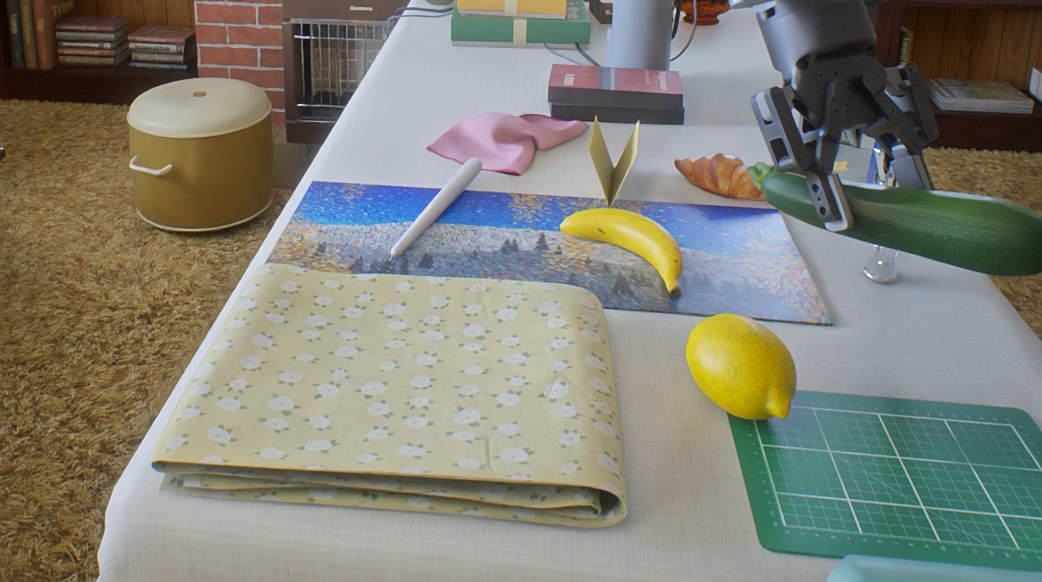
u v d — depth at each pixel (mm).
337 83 3118
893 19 3081
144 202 2582
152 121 2506
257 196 2624
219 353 793
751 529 661
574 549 644
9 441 1817
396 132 1356
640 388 807
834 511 673
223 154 2518
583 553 641
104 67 3567
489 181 1199
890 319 908
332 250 1026
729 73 1611
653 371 830
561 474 657
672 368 835
